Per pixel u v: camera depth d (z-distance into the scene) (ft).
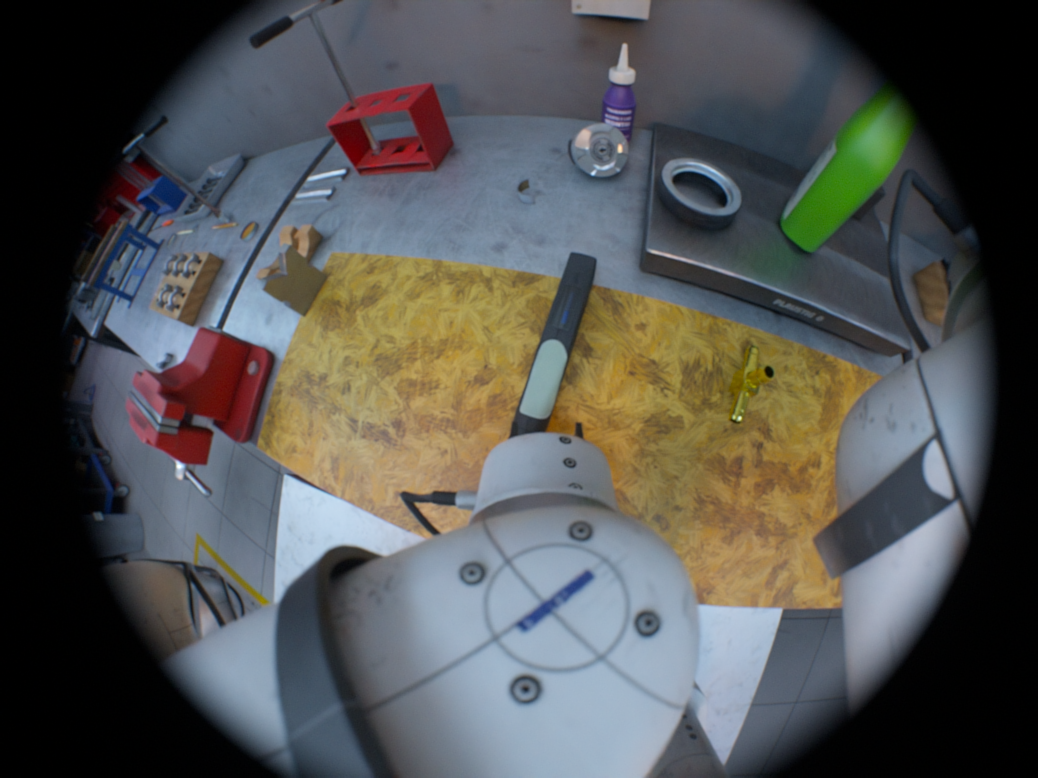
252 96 1.146
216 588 0.589
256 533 3.734
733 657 1.018
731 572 0.717
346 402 0.981
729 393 0.858
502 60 1.016
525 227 1.087
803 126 0.822
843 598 0.166
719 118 1.000
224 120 1.299
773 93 0.763
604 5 0.616
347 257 1.154
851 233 0.802
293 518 1.442
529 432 0.807
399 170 1.261
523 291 1.012
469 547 0.192
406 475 0.898
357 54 0.979
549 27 0.821
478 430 0.912
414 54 1.002
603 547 0.184
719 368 0.881
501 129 1.284
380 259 1.123
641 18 0.627
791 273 0.785
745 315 0.918
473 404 0.933
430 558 0.184
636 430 0.865
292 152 1.573
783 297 0.789
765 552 0.715
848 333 0.777
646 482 0.824
